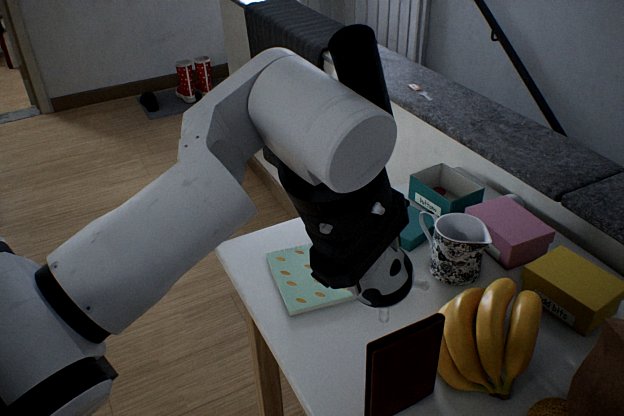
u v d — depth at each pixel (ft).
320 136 1.175
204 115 1.292
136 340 5.799
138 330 5.914
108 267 1.133
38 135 9.924
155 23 10.743
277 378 3.696
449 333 2.305
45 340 1.037
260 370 3.573
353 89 1.347
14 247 7.226
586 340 2.479
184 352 5.632
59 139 9.752
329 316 2.670
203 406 5.098
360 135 1.175
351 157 1.201
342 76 1.327
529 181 3.290
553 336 2.510
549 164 3.360
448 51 9.126
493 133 3.720
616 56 6.416
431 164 4.210
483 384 2.238
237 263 3.029
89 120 10.347
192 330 5.872
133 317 1.203
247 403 5.100
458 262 2.720
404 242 3.036
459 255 2.694
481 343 2.200
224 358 5.541
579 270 2.601
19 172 8.852
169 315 6.071
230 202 1.204
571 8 6.783
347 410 2.244
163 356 5.604
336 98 1.202
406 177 4.587
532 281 2.635
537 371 2.357
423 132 4.184
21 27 9.713
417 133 4.259
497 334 2.194
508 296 2.381
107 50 10.608
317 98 1.215
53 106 10.657
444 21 9.005
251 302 2.774
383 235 1.762
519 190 3.443
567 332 2.524
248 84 1.325
